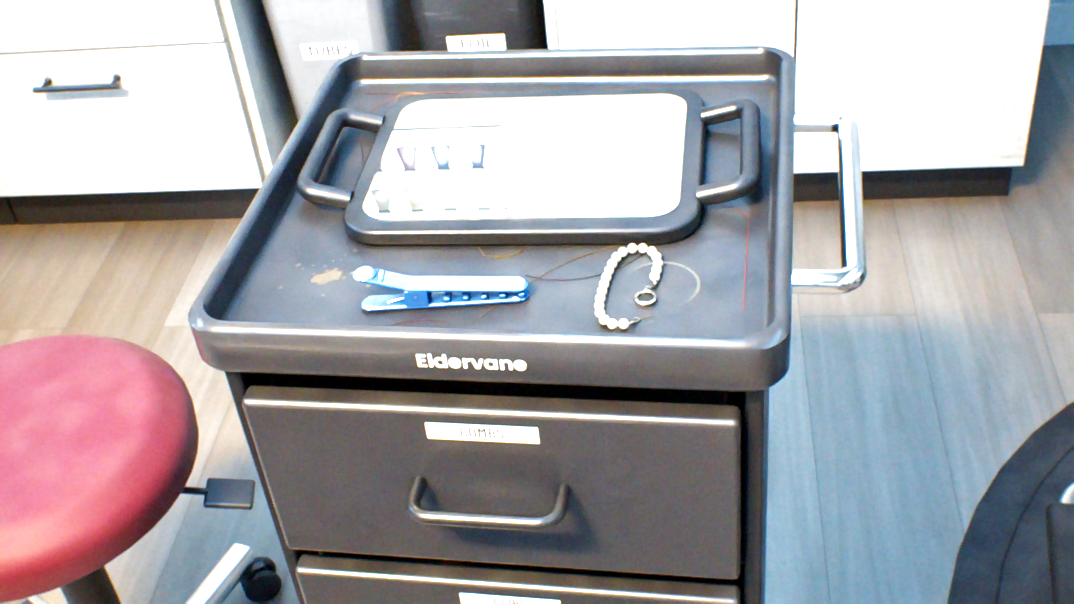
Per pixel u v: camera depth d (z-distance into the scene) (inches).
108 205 98.87
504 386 42.29
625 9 81.42
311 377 38.19
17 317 91.35
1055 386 74.54
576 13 81.96
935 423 73.30
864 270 32.83
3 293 93.89
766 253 34.48
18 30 87.29
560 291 34.21
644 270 34.52
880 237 87.46
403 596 38.29
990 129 83.78
